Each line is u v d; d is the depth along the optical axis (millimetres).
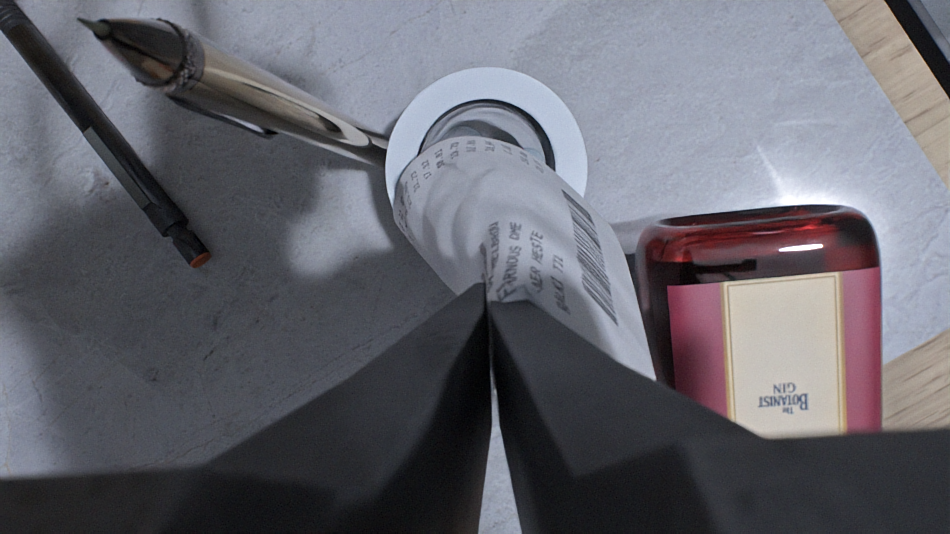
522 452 68
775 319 148
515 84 155
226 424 212
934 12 913
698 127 189
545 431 52
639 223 193
